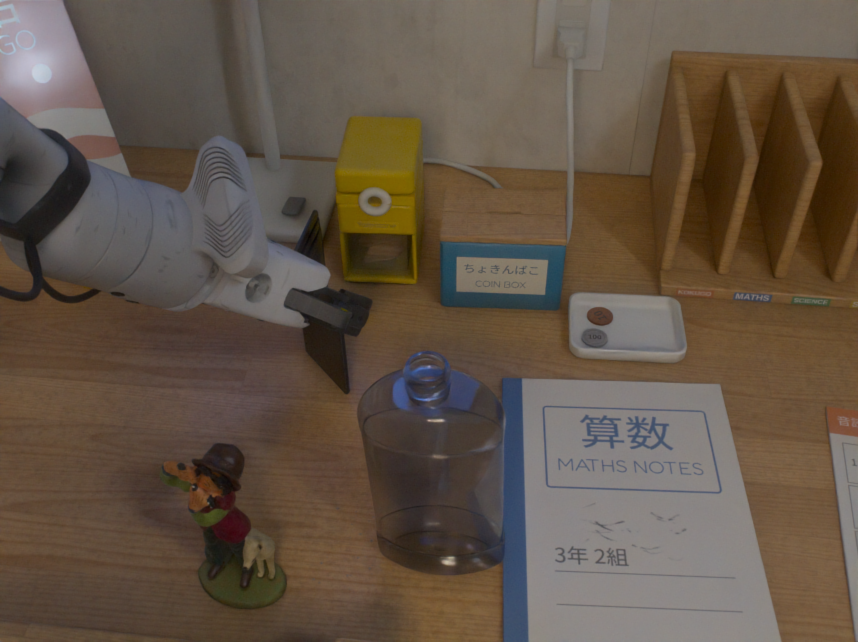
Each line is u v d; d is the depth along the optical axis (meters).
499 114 0.984
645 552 0.656
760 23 0.884
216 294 0.590
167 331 0.837
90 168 0.509
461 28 0.924
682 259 0.883
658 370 0.793
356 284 0.881
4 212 0.510
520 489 0.698
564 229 0.804
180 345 0.823
